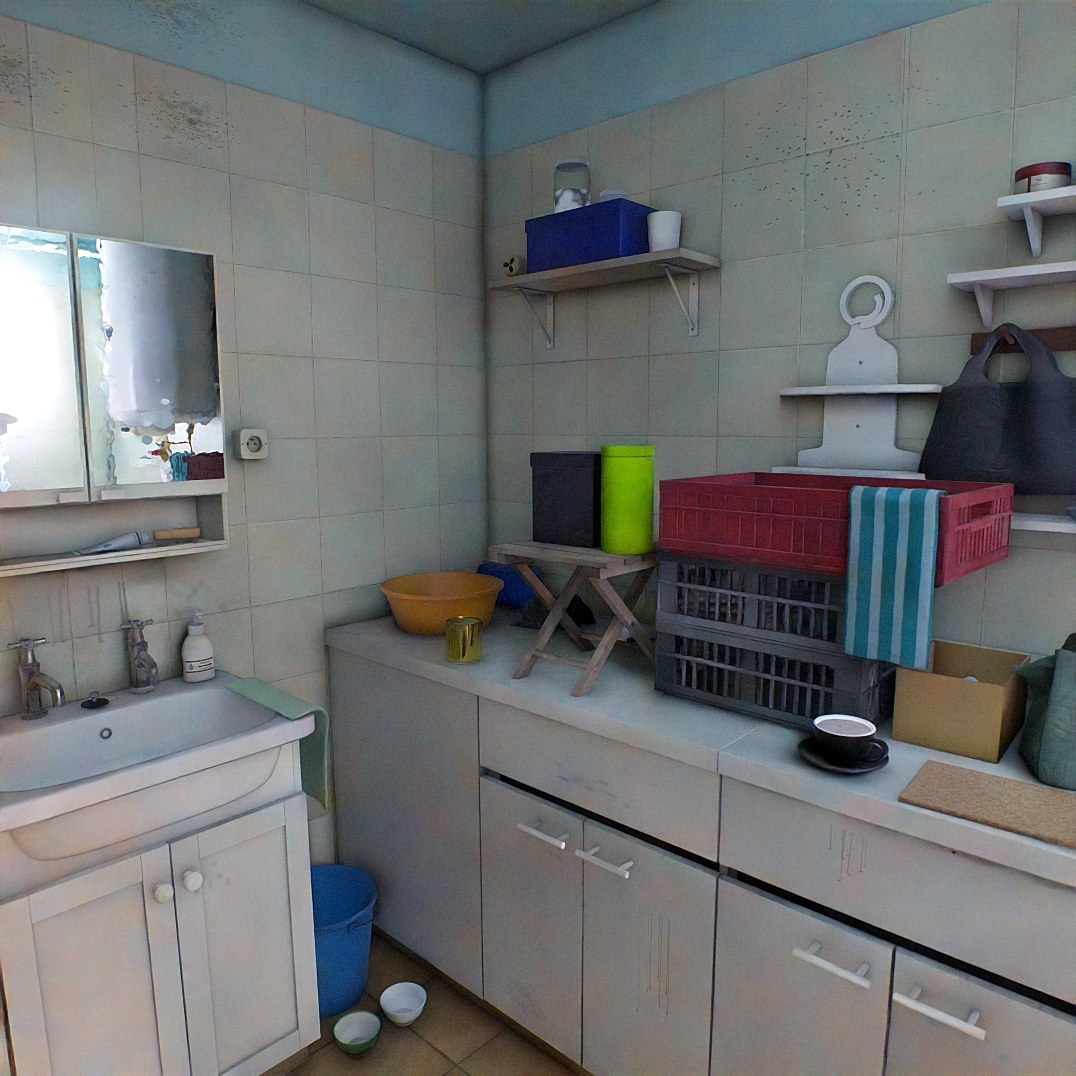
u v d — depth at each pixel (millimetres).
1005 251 1455
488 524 2481
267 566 1950
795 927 1238
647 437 2044
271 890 1585
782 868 1243
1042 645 1482
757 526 1337
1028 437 1391
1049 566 1461
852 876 1165
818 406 1731
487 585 2194
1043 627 1478
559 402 2233
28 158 1498
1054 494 1391
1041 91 1386
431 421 2283
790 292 1746
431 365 2264
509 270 2086
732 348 1856
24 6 1469
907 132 1546
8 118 1467
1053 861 970
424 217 2197
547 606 1747
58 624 1617
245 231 1829
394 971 2042
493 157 2305
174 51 1678
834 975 1200
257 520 1920
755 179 1771
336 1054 1764
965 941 1063
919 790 1118
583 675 1572
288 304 1926
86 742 1562
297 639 2029
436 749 1814
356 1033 1808
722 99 1803
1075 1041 980
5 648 1549
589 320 2131
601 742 1473
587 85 2059
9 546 1534
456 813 1789
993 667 1403
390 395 2171
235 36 1770
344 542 2106
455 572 2250
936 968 1094
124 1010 1386
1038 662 1230
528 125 2209
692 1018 1395
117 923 1365
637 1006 1480
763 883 1331
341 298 2031
